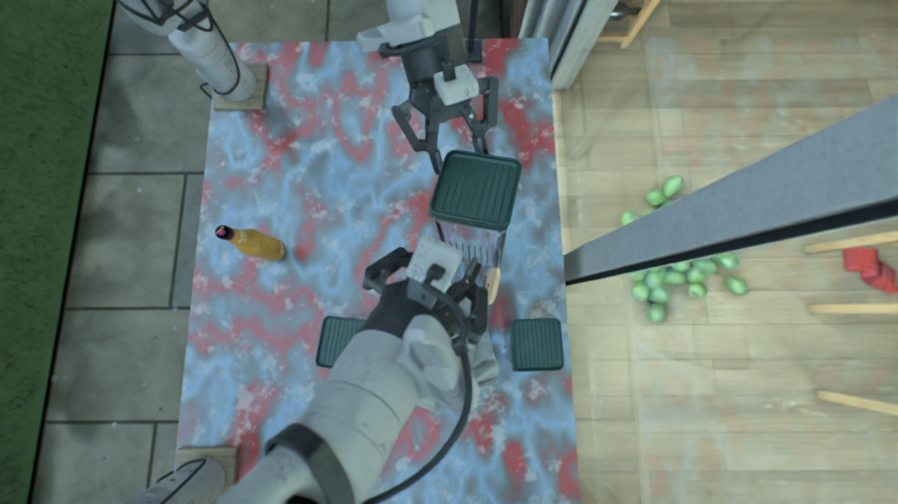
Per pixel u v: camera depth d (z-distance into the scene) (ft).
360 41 1.328
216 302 2.993
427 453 2.791
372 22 6.197
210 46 2.670
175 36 2.602
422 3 1.291
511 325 2.501
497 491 2.744
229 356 2.919
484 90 1.563
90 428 5.108
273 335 2.946
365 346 1.003
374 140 3.231
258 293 3.004
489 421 2.829
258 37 6.155
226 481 2.716
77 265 5.502
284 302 2.991
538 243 3.067
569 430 2.816
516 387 2.871
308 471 0.755
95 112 6.151
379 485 2.754
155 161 5.782
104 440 5.080
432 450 2.795
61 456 5.047
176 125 5.886
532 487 2.748
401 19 1.230
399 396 0.948
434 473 2.767
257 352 2.924
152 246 5.548
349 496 0.785
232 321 2.966
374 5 6.253
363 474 0.820
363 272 3.031
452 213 1.536
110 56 6.104
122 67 6.068
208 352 2.925
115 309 5.398
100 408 5.153
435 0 1.298
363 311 2.976
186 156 5.795
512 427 2.821
